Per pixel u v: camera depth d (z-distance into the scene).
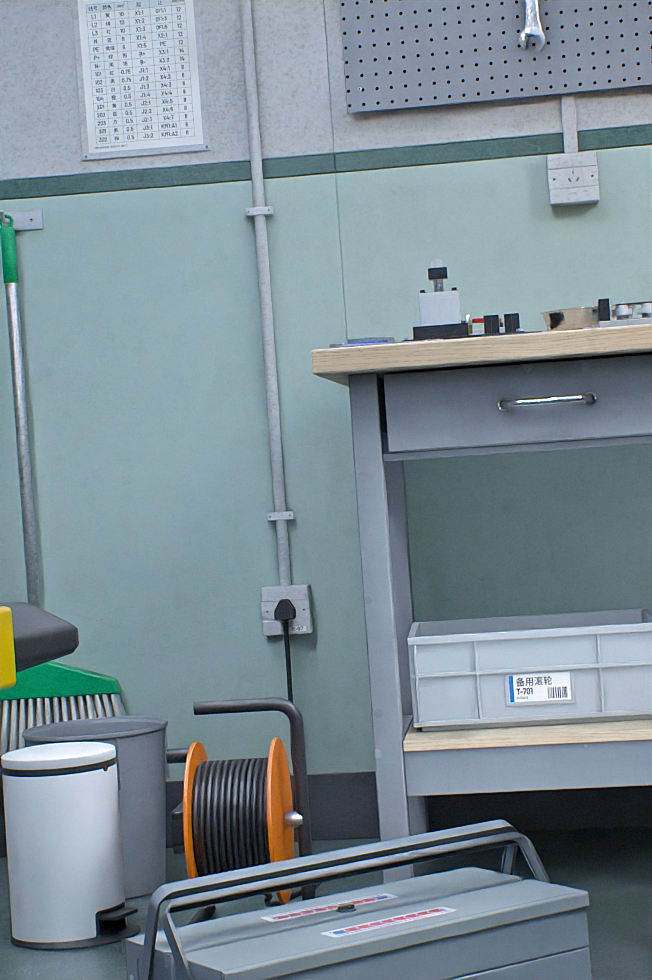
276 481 3.670
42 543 3.742
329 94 3.672
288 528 3.693
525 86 3.610
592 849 3.444
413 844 2.171
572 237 3.630
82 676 3.690
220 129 3.693
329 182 3.674
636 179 3.616
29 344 3.738
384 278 3.667
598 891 3.118
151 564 3.721
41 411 3.738
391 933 2.023
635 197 3.617
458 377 3.093
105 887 3.013
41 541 3.742
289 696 3.637
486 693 3.196
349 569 3.683
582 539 3.637
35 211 3.728
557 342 3.021
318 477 3.686
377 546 3.113
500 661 3.194
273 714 3.702
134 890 3.301
